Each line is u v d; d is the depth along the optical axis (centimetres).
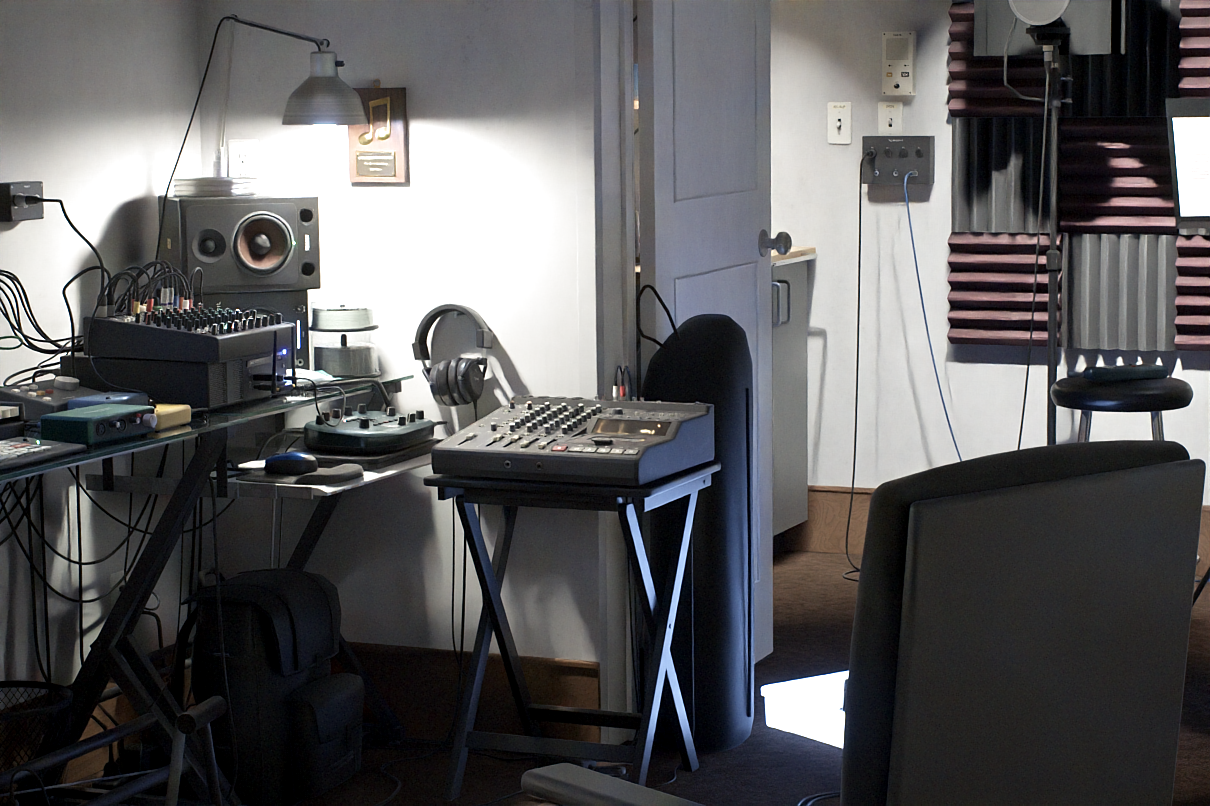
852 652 238.3
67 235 504.8
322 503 536.7
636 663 521.1
